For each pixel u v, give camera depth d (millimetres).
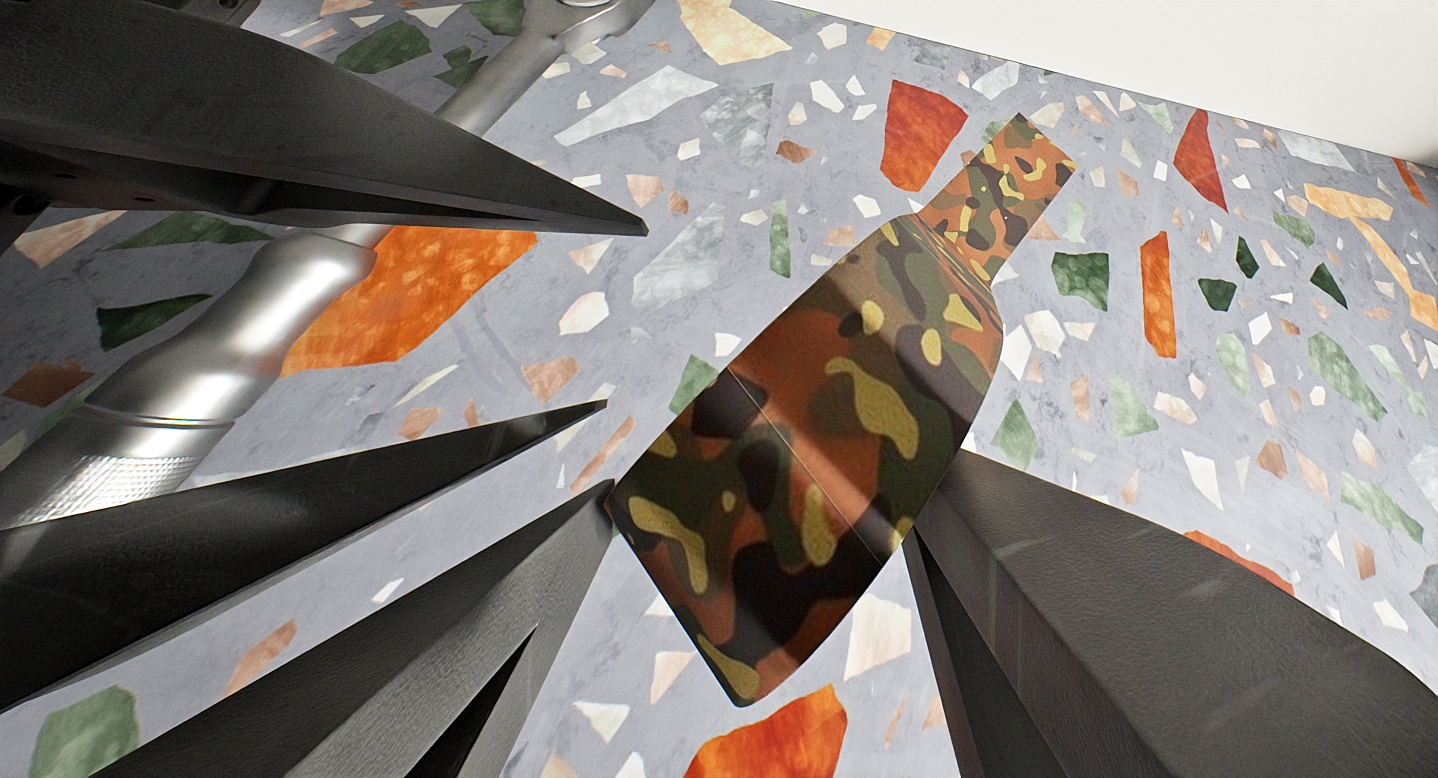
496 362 147
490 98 174
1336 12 221
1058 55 270
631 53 220
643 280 169
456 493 129
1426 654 163
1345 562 173
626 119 201
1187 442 183
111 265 138
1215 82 273
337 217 87
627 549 131
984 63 273
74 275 135
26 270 133
